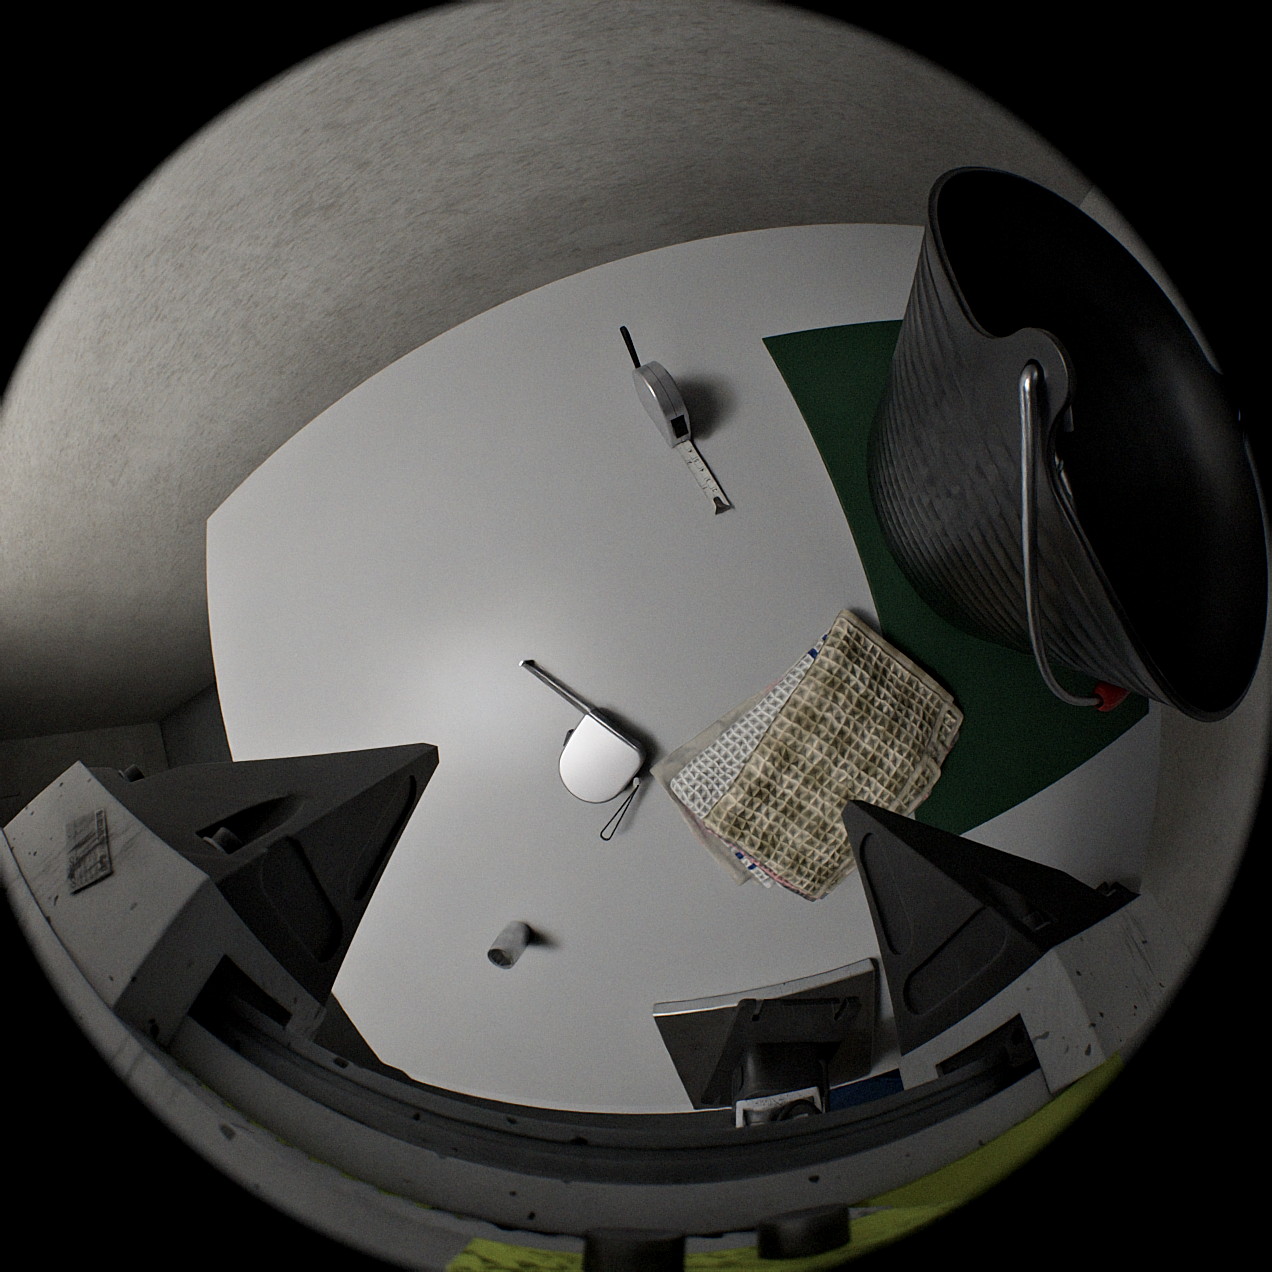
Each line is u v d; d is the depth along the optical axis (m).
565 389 0.348
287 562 0.419
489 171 0.251
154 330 0.198
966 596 0.198
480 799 0.365
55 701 0.733
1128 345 0.097
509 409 0.359
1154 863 0.340
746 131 0.228
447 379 0.374
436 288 0.403
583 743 0.324
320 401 0.509
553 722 0.350
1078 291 0.104
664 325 0.330
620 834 0.340
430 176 0.232
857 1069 0.268
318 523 0.408
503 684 0.359
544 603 0.351
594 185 0.306
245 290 0.249
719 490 0.319
